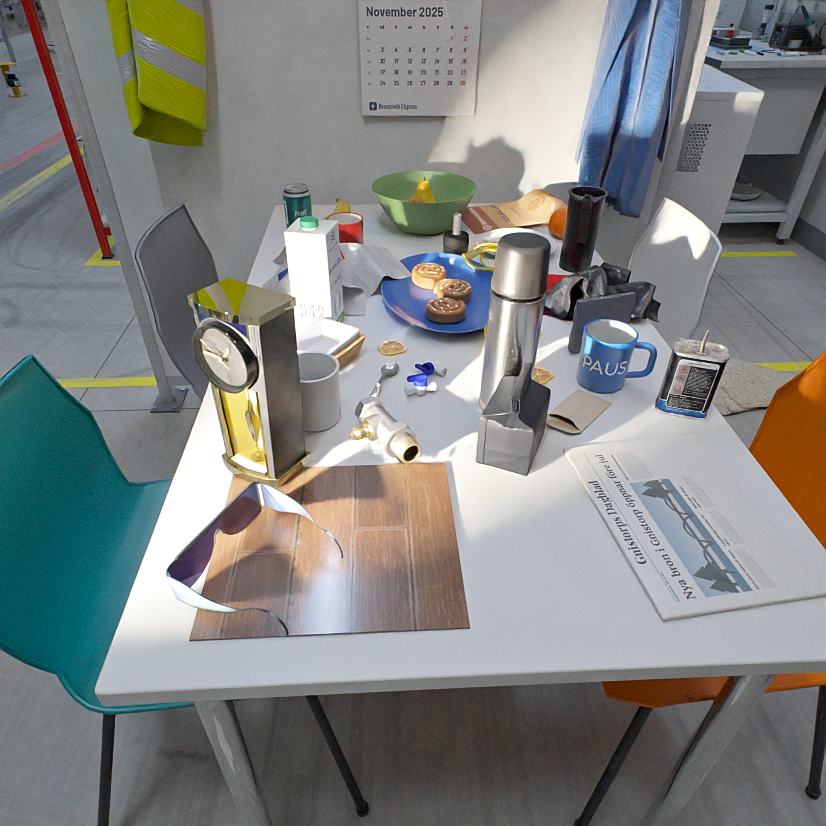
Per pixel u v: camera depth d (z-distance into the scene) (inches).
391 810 45.17
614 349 36.03
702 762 33.95
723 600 25.67
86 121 63.12
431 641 24.30
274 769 47.34
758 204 132.56
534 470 32.41
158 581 26.51
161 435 79.73
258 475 30.85
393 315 46.20
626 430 35.22
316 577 26.57
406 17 58.65
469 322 44.57
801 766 47.98
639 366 40.73
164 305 52.48
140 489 44.45
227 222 70.18
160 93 56.63
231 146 65.27
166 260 54.65
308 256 39.85
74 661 33.67
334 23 59.09
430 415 36.20
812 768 44.33
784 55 113.41
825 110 119.30
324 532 28.63
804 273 122.19
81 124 63.27
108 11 53.81
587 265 52.42
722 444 34.29
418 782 46.68
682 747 48.96
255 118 63.75
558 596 26.06
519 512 29.96
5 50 367.71
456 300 46.83
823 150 122.22
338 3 58.15
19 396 34.91
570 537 28.70
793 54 113.52
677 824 44.68
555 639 24.43
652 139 61.29
